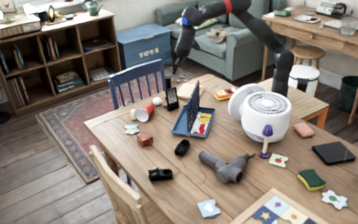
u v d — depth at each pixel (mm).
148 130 1637
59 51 3438
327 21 2881
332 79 3370
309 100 1956
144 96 3416
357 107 2945
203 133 1582
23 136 2925
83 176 2441
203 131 1595
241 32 3135
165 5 4168
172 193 1273
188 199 1244
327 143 1456
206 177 1338
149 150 1503
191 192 1273
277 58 1814
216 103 1824
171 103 1760
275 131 1387
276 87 1904
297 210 1161
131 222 1414
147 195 1289
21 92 3160
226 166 1304
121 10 3835
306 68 2831
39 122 3102
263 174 1337
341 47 2622
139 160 1448
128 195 1131
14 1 3162
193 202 1230
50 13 3154
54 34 3459
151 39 3770
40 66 3133
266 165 1381
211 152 1470
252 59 3393
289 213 1152
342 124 2842
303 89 2749
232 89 1895
